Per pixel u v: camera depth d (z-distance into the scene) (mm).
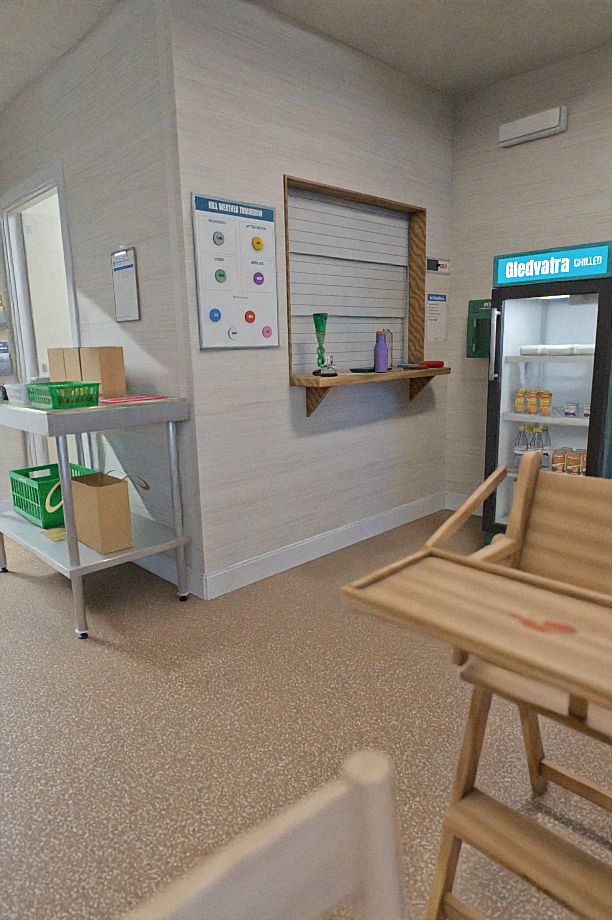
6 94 3145
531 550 1075
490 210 3303
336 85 2704
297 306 2879
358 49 2765
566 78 2907
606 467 2633
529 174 3114
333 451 3021
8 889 1203
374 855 343
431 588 836
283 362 2698
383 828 342
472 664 994
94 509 2294
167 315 2428
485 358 3472
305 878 323
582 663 634
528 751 1356
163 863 1257
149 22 2195
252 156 2427
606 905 843
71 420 2065
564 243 3042
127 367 2755
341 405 3017
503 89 3141
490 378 2795
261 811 1392
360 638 2193
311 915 328
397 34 2637
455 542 3196
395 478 3433
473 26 2583
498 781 1466
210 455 2477
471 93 3273
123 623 2360
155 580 2785
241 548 2667
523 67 2990
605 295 2423
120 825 1360
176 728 1703
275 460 2743
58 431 2038
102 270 2783
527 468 1073
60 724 1733
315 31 2574
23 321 3779
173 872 1235
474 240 3403
